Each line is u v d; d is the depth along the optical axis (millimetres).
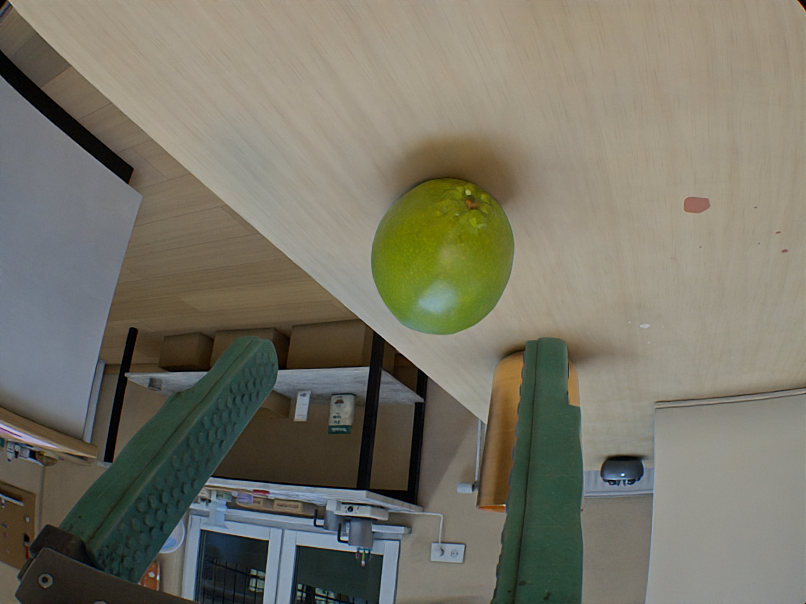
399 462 2917
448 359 481
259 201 288
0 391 1211
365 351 2692
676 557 483
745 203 245
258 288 2533
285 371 2663
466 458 2797
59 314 1429
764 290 319
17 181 1286
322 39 189
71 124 1493
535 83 200
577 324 394
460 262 225
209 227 2075
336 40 189
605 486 2382
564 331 407
